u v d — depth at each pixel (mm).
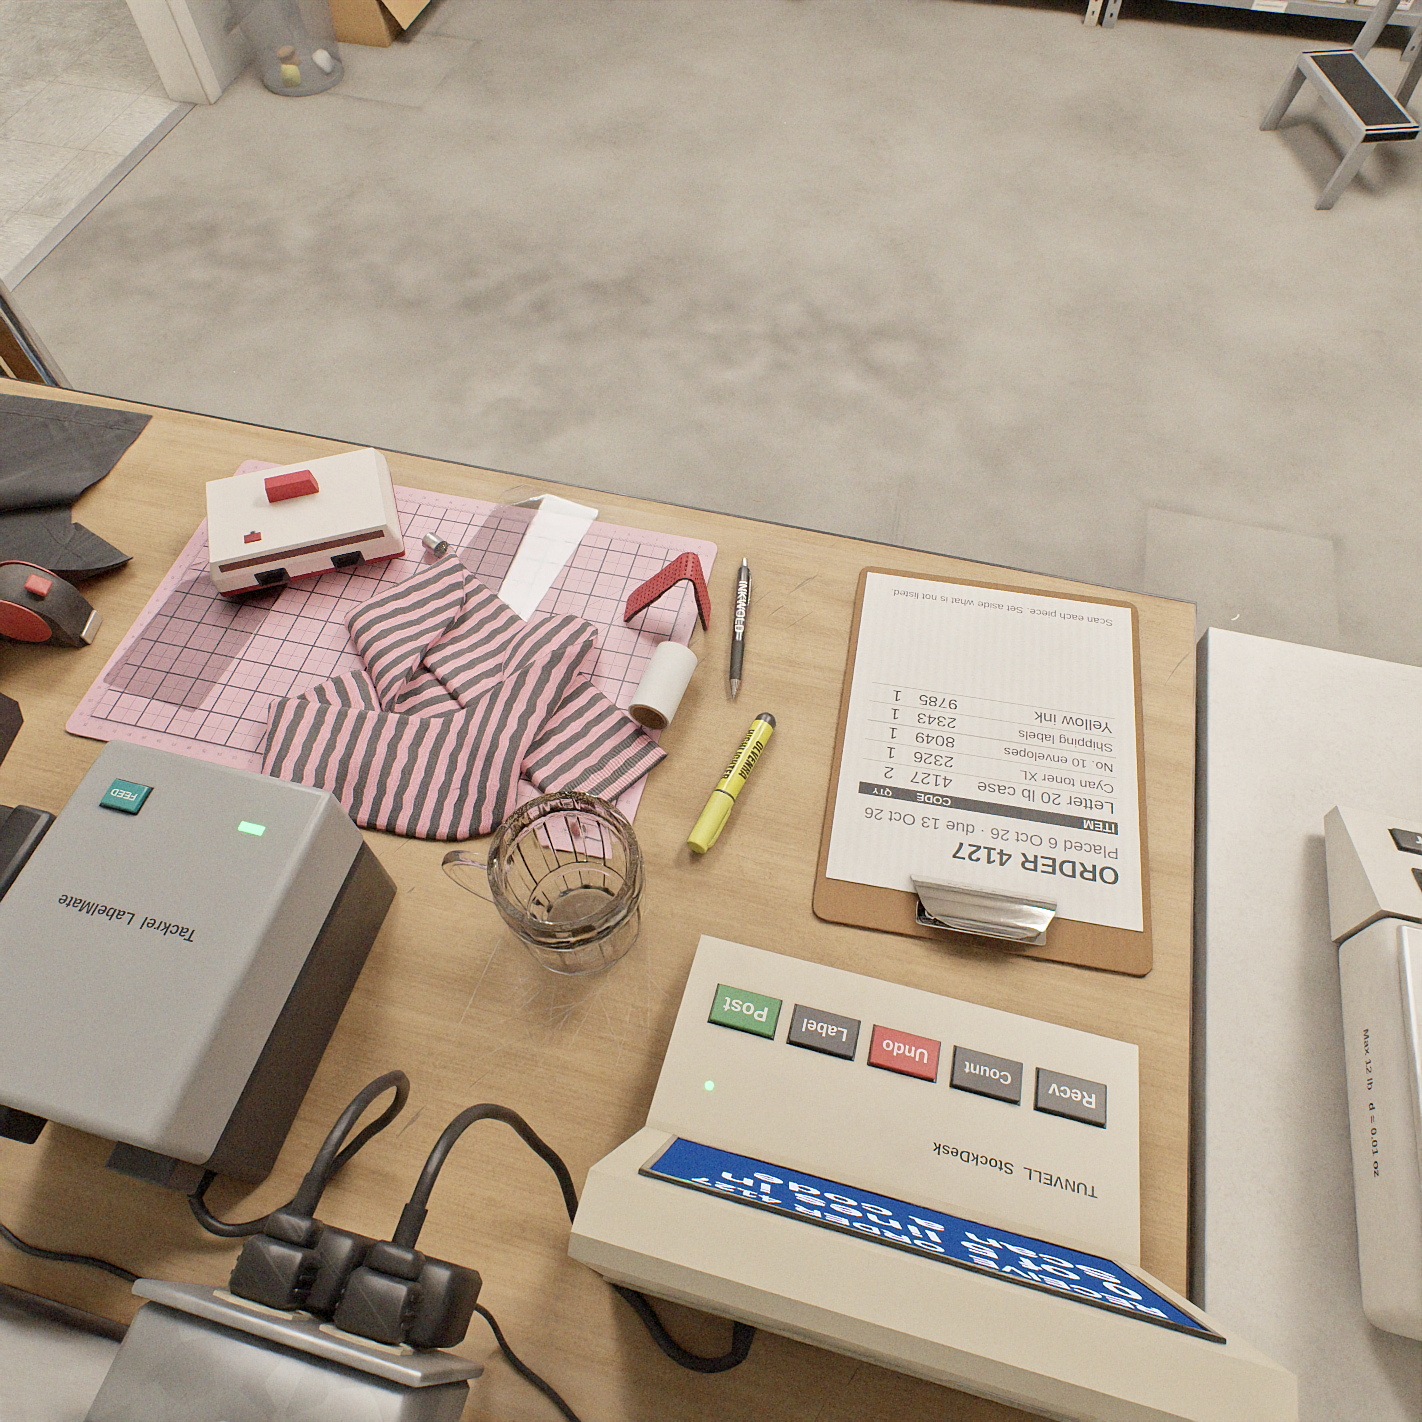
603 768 750
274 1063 585
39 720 788
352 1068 647
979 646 811
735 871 715
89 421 962
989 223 2625
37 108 2970
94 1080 502
